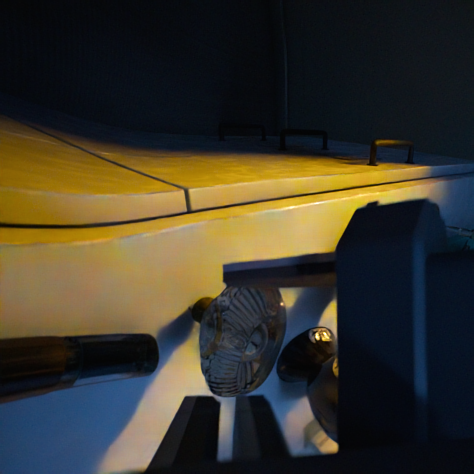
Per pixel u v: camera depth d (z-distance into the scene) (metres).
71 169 0.255
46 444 0.213
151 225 0.218
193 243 0.232
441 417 0.078
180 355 0.257
